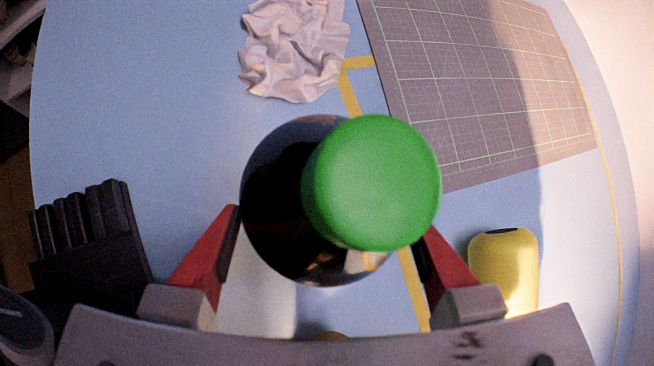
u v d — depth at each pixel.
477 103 0.324
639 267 0.436
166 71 0.243
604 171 0.405
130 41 0.237
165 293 0.069
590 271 0.354
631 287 0.412
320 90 0.274
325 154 0.056
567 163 0.366
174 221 0.226
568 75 0.408
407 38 0.313
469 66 0.332
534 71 0.373
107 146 0.219
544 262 0.322
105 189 0.188
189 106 0.244
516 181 0.326
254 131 0.256
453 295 0.074
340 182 0.055
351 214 0.055
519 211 0.321
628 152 0.455
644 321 0.376
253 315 0.229
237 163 0.248
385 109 0.293
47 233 0.165
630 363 0.376
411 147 0.060
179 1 0.256
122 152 0.222
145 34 0.242
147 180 0.225
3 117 0.517
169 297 0.068
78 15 0.222
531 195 0.331
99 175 0.213
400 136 0.060
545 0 0.451
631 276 0.414
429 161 0.061
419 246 0.097
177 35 0.251
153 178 0.227
